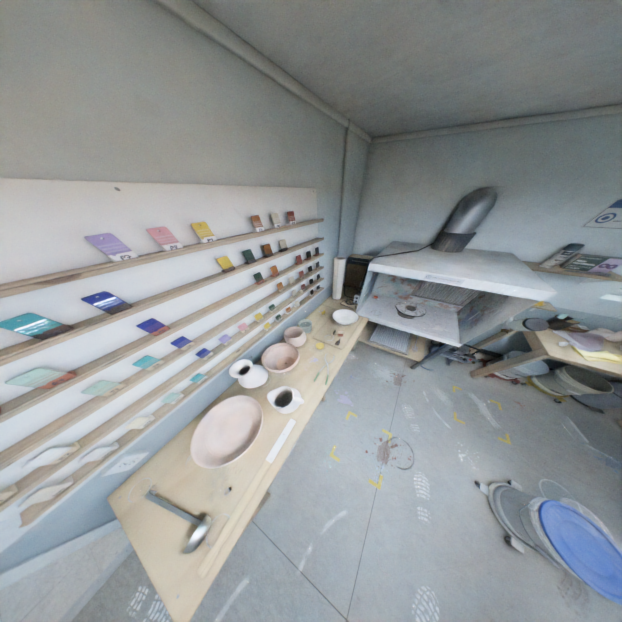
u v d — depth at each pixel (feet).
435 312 5.192
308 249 3.334
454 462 4.073
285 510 3.469
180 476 2.167
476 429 4.637
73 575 2.888
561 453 4.203
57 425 1.274
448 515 3.405
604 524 3.303
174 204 1.342
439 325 4.681
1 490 1.232
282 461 2.283
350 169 3.415
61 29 0.773
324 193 3.030
